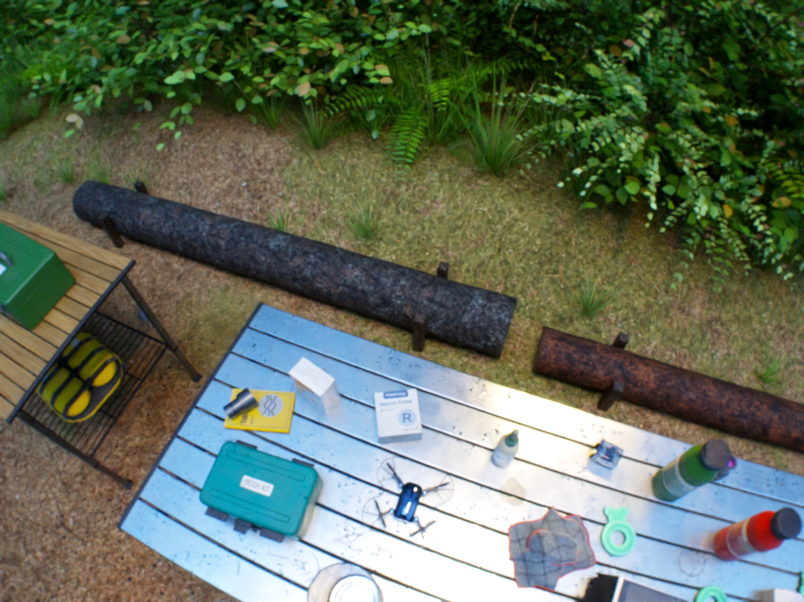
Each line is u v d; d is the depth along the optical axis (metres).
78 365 1.498
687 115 1.638
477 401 0.982
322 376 0.921
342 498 0.866
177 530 0.824
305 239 1.998
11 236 1.180
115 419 1.464
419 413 0.925
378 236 2.195
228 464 0.838
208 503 0.794
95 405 1.467
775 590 0.660
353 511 0.851
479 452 0.915
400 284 1.815
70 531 1.451
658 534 0.791
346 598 0.751
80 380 1.481
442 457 0.911
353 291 1.861
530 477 0.879
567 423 0.943
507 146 2.148
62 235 1.356
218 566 0.785
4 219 1.425
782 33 1.386
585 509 0.834
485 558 0.791
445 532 0.823
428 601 0.749
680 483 0.756
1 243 1.165
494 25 2.587
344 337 1.086
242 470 0.832
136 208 2.154
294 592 0.761
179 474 0.892
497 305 1.739
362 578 0.772
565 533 0.780
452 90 2.443
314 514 0.848
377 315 1.890
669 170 2.096
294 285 1.963
